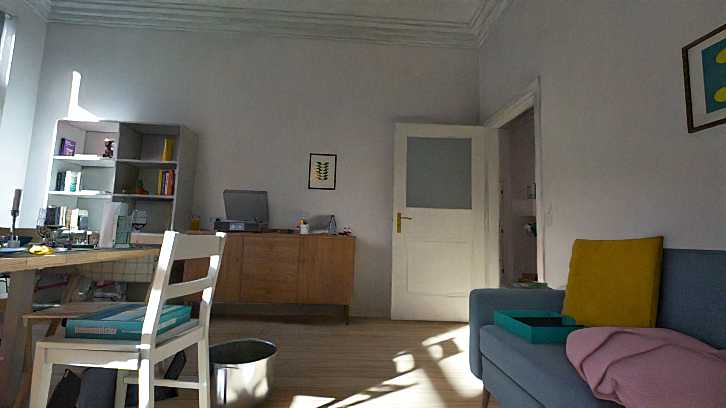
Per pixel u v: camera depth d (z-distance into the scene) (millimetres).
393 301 3441
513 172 6896
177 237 1199
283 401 1705
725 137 1350
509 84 3189
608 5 1994
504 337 1424
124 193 1598
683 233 1502
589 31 2145
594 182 2052
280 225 3639
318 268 3186
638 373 826
